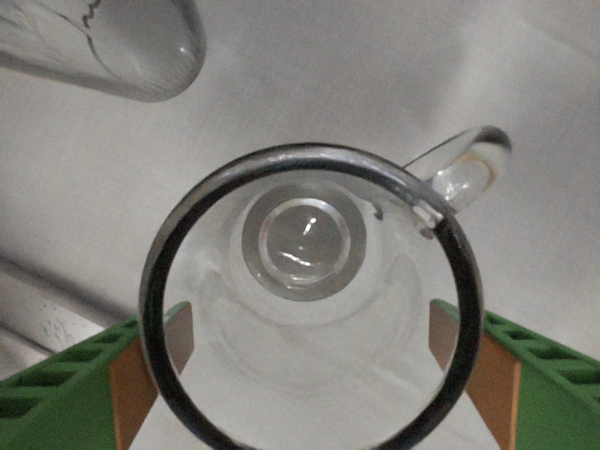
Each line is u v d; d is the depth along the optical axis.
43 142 0.211
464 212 0.212
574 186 0.210
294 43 0.204
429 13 0.202
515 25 0.202
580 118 0.206
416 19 0.202
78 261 0.217
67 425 0.065
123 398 0.082
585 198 0.210
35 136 0.211
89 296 0.219
